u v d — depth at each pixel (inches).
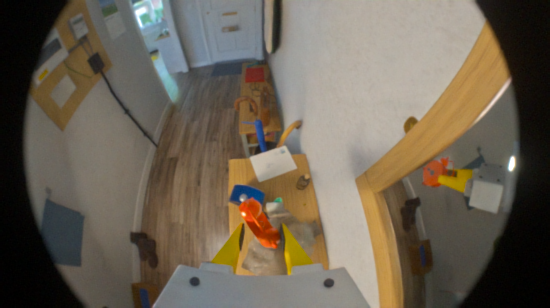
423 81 4.56
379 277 5.89
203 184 52.75
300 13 18.66
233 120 70.43
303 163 24.21
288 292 2.20
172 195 49.20
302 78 23.30
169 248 38.05
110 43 26.00
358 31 8.30
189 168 55.98
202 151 60.60
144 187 48.36
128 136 42.28
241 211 5.95
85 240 14.92
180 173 54.50
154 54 130.33
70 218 11.70
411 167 5.20
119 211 32.13
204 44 88.13
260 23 81.63
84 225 16.52
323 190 18.61
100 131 28.34
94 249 16.64
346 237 12.40
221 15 73.18
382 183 7.27
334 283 2.31
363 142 10.32
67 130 15.65
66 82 13.04
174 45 77.79
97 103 26.31
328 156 16.82
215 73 94.02
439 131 3.62
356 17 7.92
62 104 13.02
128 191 38.98
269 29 29.55
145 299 22.43
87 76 20.09
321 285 2.31
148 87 53.98
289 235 5.27
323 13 12.31
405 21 4.29
